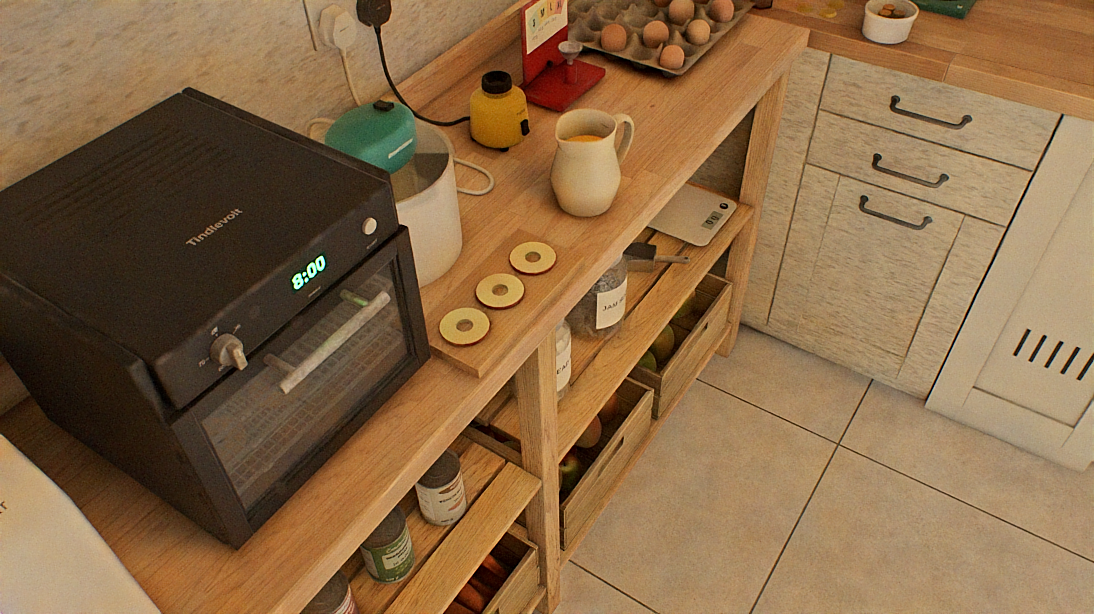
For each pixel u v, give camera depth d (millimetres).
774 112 1713
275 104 1224
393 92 1382
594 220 1240
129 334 707
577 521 1713
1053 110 1464
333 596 1161
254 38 1150
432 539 1333
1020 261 1684
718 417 2105
